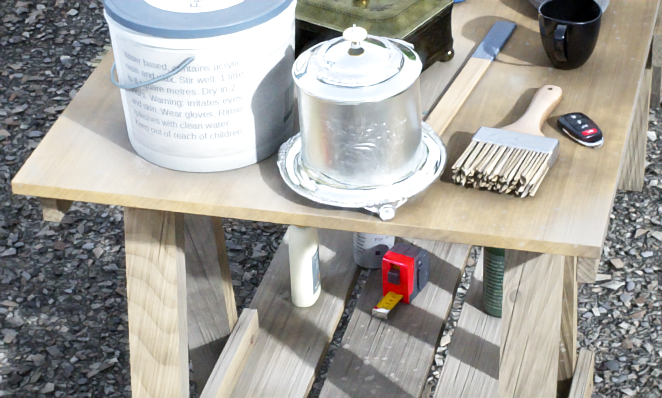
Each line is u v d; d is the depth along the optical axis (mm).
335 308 2785
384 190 2077
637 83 2306
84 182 2158
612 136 2200
